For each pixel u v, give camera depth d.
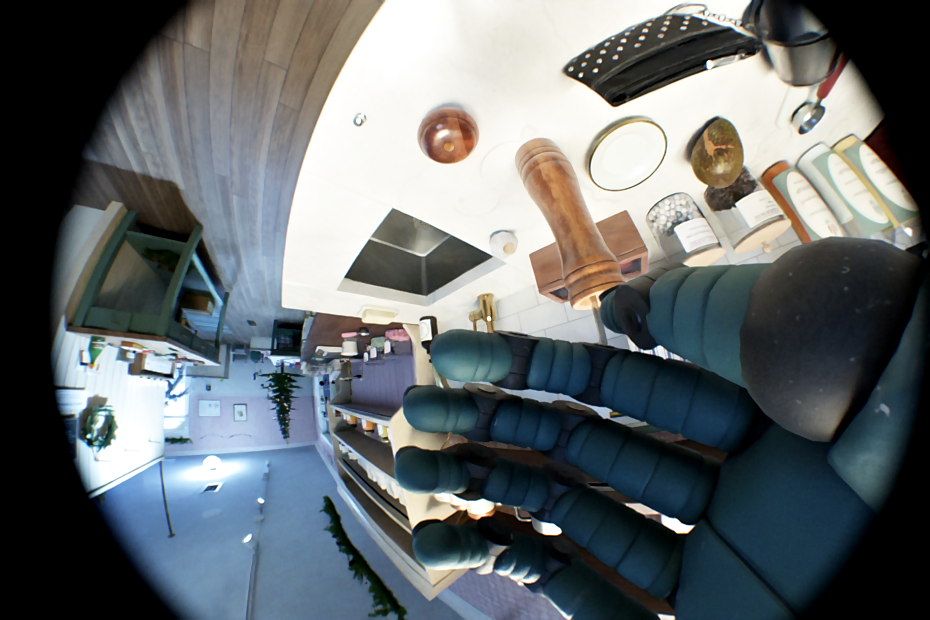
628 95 0.079
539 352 0.052
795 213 0.144
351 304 0.535
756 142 0.132
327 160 0.160
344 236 0.286
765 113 0.088
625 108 0.146
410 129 0.160
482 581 0.558
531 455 0.530
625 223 0.325
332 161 0.164
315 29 0.228
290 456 2.869
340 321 0.670
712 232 0.237
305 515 1.253
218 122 0.307
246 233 0.923
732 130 0.111
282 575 0.488
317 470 2.478
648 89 0.074
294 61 0.291
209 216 0.646
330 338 0.854
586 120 0.167
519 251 0.439
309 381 4.516
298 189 0.177
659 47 0.055
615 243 0.336
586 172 0.245
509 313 0.681
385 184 0.220
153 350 0.460
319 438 3.535
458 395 0.056
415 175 0.219
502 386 0.053
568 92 0.136
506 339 0.054
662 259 0.411
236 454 2.249
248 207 0.766
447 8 0.061
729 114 0.113
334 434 1.353
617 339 0.467
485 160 0.217
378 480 0.797
